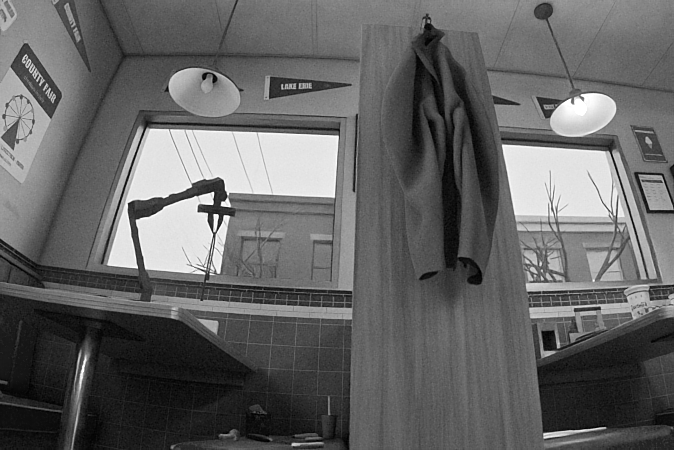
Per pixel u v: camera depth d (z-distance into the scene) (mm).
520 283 972
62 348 1705
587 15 2491
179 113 2514
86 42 2262
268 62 2792
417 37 1272
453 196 973
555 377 1822
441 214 878
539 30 2617
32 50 1782
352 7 2499
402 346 875
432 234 855
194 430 1606
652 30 2549
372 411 798
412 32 1416
